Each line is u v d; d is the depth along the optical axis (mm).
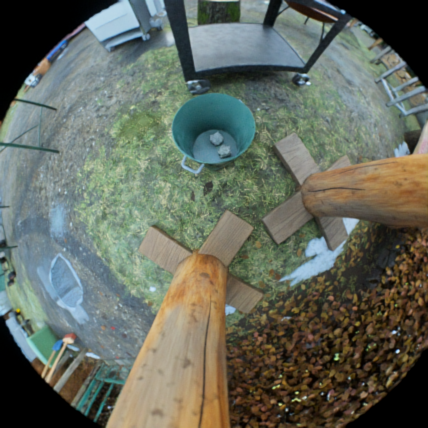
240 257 789
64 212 732
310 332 633
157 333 267
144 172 734
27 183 675
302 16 537
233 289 754
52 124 639
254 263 795
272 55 496
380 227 808
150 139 717
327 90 701
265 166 749
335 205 496
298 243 792
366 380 153
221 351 272
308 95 707
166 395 111
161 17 538
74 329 836
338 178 454
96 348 860
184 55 375
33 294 794
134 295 798
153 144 720
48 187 704
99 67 607
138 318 816
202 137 718
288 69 531
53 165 689
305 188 681
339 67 665
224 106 525
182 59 395
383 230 812
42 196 706
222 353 273
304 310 840
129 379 135
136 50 615
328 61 660
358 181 354
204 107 528
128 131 703
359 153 751
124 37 477
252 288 759
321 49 319
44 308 813
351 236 798
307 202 683
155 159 729
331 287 823
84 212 740
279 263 799
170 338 245
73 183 717
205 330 298
